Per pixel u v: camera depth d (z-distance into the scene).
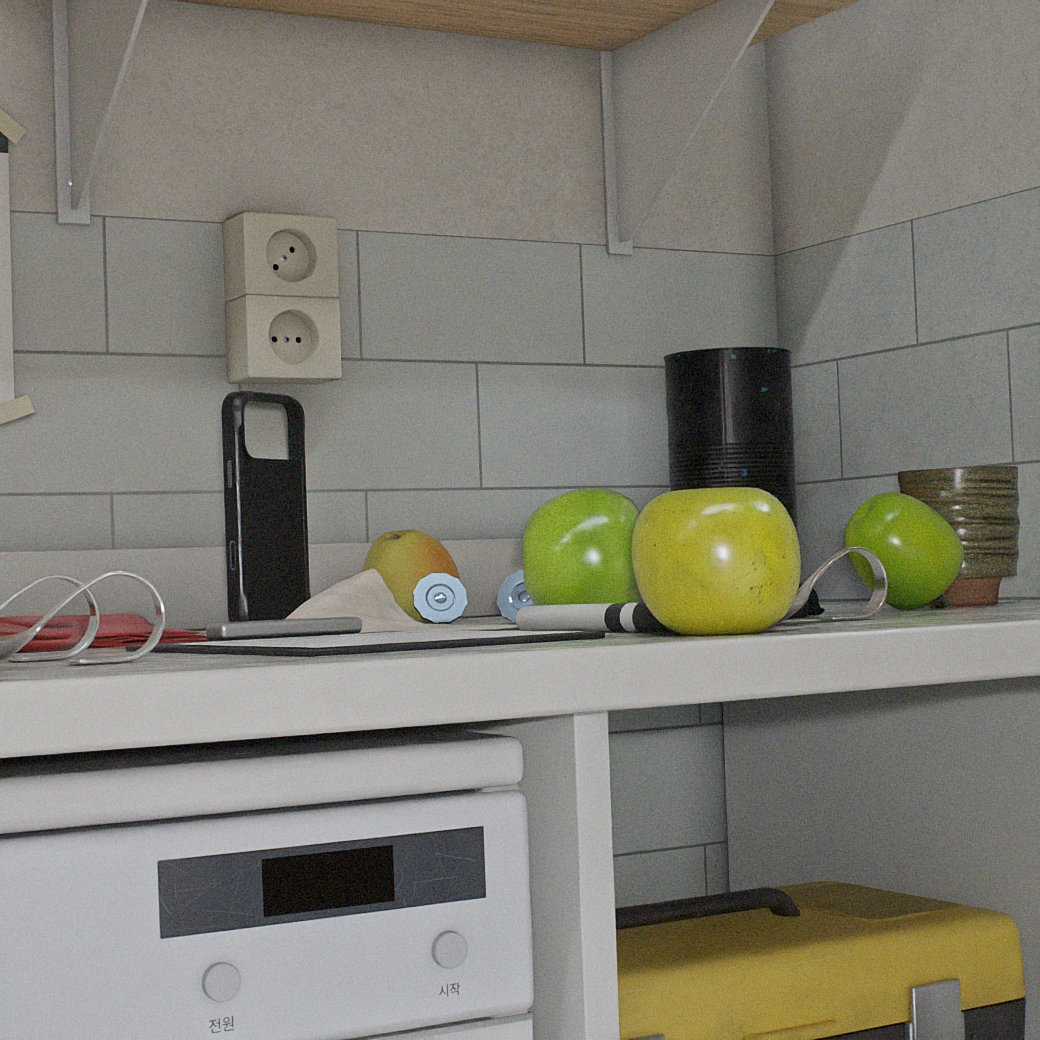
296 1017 0.804
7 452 1.343
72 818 0.764
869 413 1.572
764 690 0.876
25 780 0.757
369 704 0.779
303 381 1.432
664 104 1.533
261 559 1.257
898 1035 1.194
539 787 0.888
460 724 0.955
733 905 1.249
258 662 0.799
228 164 1.433
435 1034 0.840
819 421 1.629
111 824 0.791
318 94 1.472
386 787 0.832
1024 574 1.422
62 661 0.885
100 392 1.378
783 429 1.504
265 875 0.799
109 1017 0.765
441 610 1.317
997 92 1.436
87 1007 0.761
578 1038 0.862
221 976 0.784
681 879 1.603
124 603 1.362
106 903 0.766
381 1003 0.824
